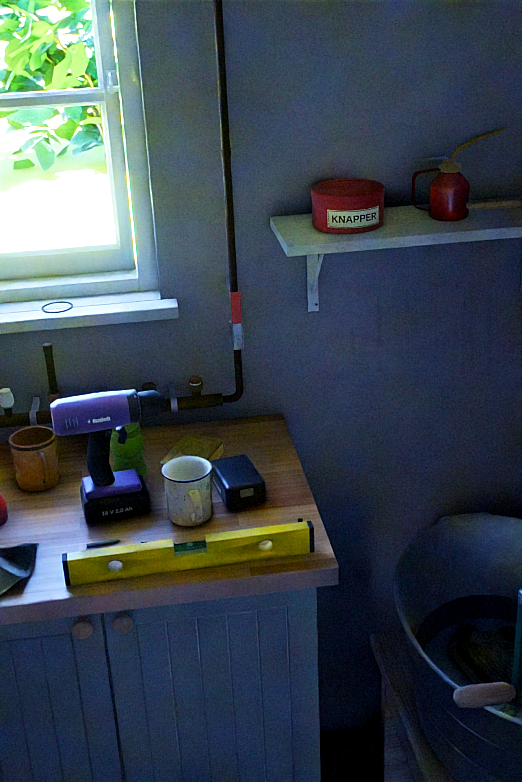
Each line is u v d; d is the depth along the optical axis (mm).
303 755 1797
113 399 1686
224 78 1731
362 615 2356
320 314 2032
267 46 1807
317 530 1701
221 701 1722
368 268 2006
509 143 1940
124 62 1843
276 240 1957
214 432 2045
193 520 1698
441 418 2169
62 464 1951
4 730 1685
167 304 1944
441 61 1859
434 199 1844
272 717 1752
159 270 1949
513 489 2269
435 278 2034
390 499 2235
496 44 1860
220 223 1928
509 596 2104
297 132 1877
